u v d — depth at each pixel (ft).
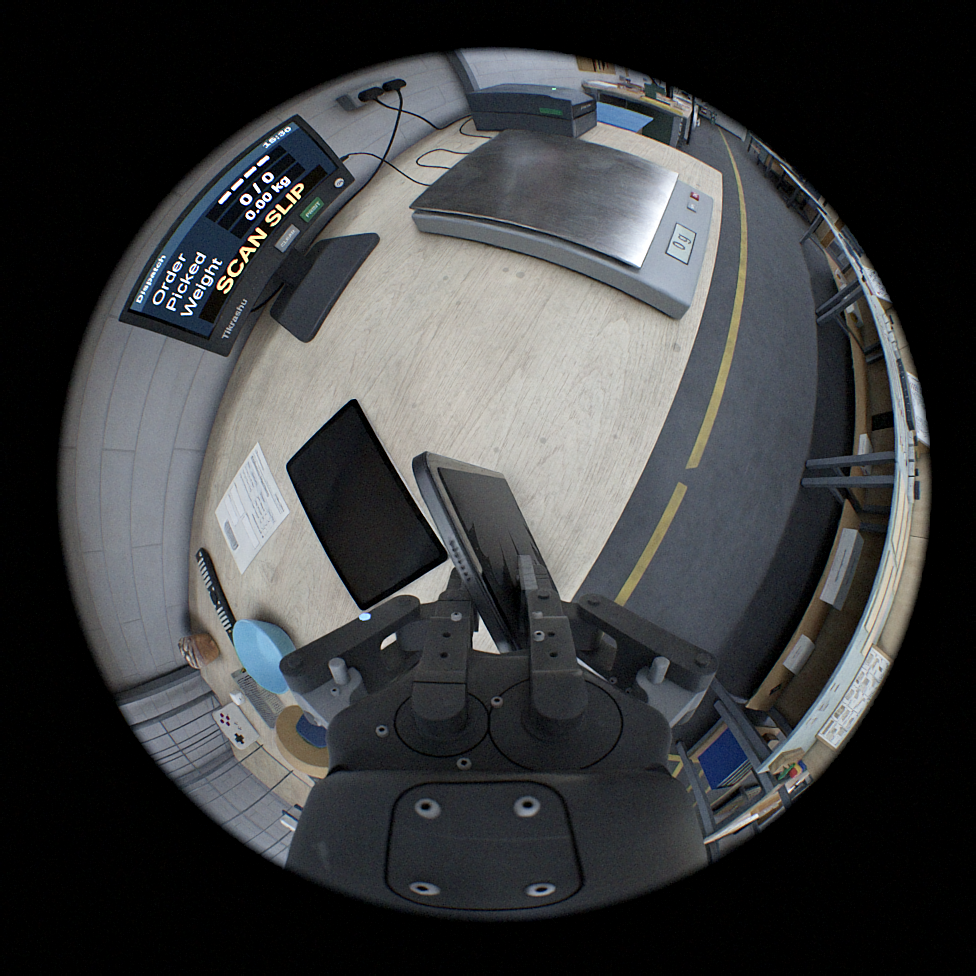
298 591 1.373
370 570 1.273
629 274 0.965
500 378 1.209
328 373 1.341
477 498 0.570
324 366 1.346
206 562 1.464
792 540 3.421
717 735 2.942
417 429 1.262
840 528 2.518
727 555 3.661
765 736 2.588
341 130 0.724
